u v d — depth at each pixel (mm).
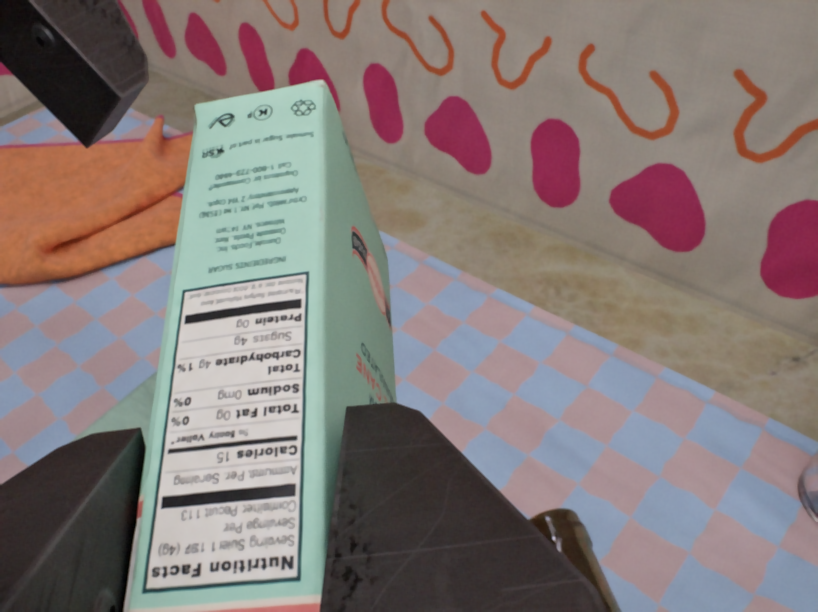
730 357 395
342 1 485
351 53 512
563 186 450
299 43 547
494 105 448
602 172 422
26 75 159
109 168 601
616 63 371
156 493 125
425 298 451
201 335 141
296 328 137
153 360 430
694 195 388
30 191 584
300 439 125
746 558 309
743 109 340
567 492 340
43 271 481
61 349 444
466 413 380
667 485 338
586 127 410
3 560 95
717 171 370
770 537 315
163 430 131
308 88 173
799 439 351
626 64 368
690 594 300
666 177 393
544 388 388
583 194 443
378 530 93
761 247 379
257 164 162
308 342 135
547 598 78
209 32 627
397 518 95
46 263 481
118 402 404
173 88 716
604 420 369
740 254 391
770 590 294
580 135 416
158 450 129
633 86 373
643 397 378
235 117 171
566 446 360
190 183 165
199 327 142
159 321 456
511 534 90
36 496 111
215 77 668
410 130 520
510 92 433
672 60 349
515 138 453
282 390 131
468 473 105
